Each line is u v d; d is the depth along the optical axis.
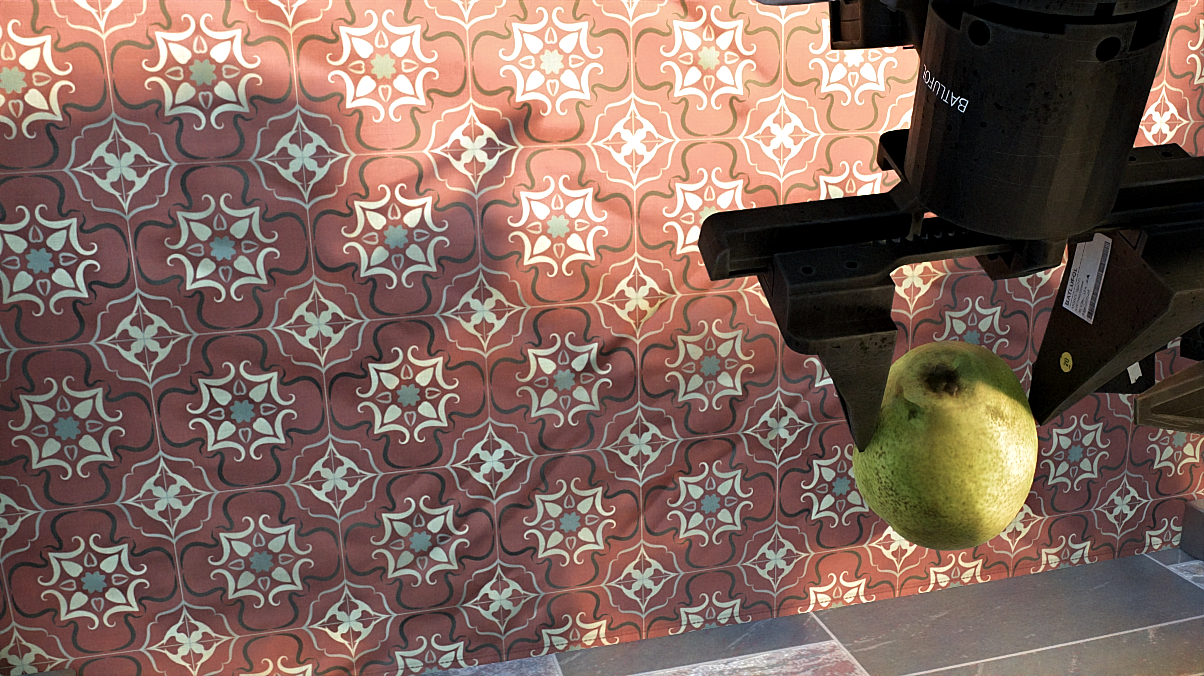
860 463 0.339
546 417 0.553
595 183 0.530
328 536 0.538
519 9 0.500
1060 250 0.258
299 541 0.535
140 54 0.462
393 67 0.491
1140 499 0.672
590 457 0.565
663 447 0.575
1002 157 0.245
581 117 0.520
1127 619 0.602
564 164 0.523
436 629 0.566
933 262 0.590
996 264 0.281
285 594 0.540
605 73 0.518
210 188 0.483
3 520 0.495
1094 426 0.648
